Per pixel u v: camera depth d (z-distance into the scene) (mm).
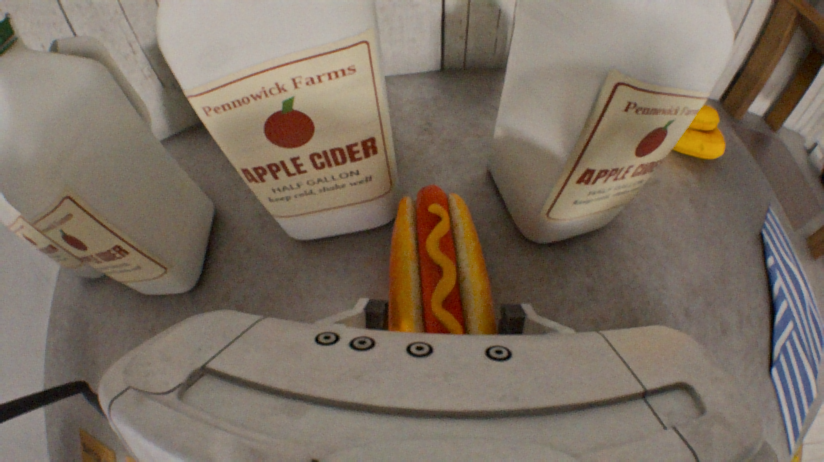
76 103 65
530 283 188
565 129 119
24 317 130
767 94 292
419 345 86
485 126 262
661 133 105
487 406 60
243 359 70
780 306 146
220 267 199
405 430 55
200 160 261
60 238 85
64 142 62
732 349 145
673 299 174
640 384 59
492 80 302
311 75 96
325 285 191
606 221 192
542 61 115
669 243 198
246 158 124
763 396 113
